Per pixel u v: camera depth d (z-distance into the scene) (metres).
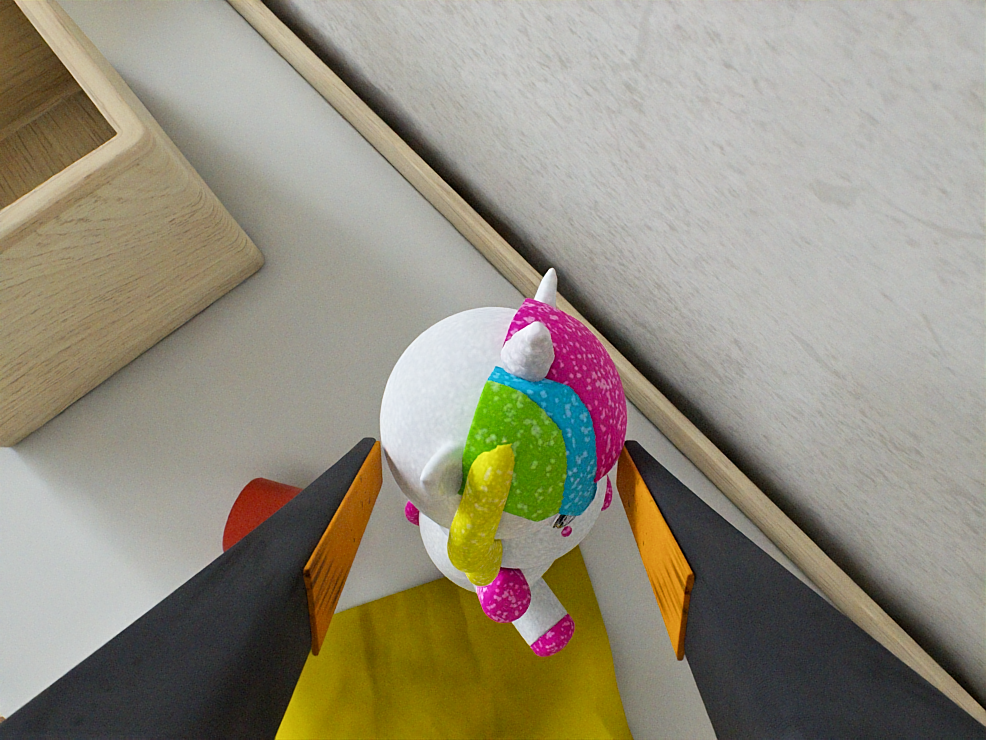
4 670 0.272
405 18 0.242
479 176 0.302
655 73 0.156
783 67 0.126
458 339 0.141
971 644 0.253
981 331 0.136
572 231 0.264
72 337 0.258
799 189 0.147
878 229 0.137
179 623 0.082
